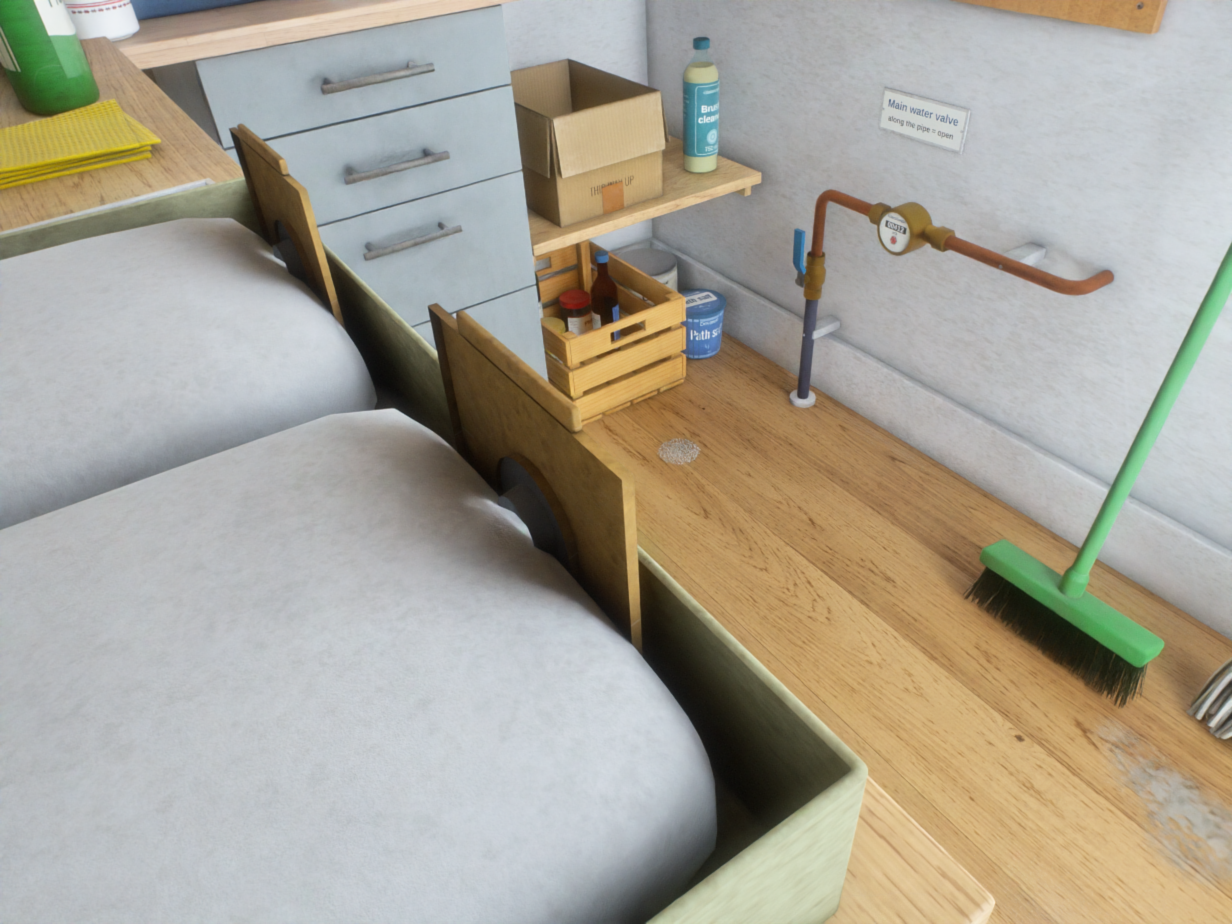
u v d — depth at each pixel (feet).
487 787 0.580
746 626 4.673
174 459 0.987
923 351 5.481
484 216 4.915
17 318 1.111
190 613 0.696
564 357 5.798
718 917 0.549
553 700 0.628
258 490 0.822
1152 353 4.263
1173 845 3.643
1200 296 3.976
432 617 0.687
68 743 0.606
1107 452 4.678
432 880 0.539
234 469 0.858
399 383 1.207
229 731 0.608
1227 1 3.464
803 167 5.729
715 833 0.645
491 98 4.597
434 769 0.585
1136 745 4.011
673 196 5.728
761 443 5.921
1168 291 4.085
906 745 4.067
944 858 0.729
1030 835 3.705
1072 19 3.923
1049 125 4.251
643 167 5.533
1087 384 4.620
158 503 0.817
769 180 6.047
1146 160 3.943
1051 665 4.380
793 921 0.642
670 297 6.093
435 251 4.851
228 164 2.182
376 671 0.645
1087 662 4.250
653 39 6.504
